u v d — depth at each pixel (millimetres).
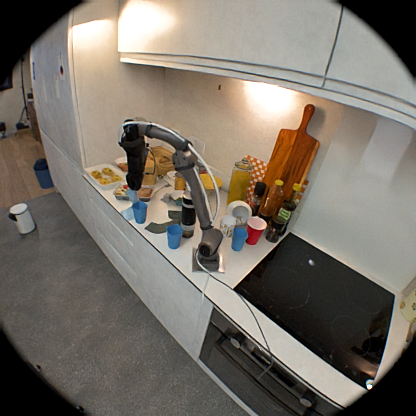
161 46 904
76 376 1119
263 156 1164
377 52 430
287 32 551
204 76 1236
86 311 1485
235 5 615
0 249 1757
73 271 1745
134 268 1319
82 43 987
